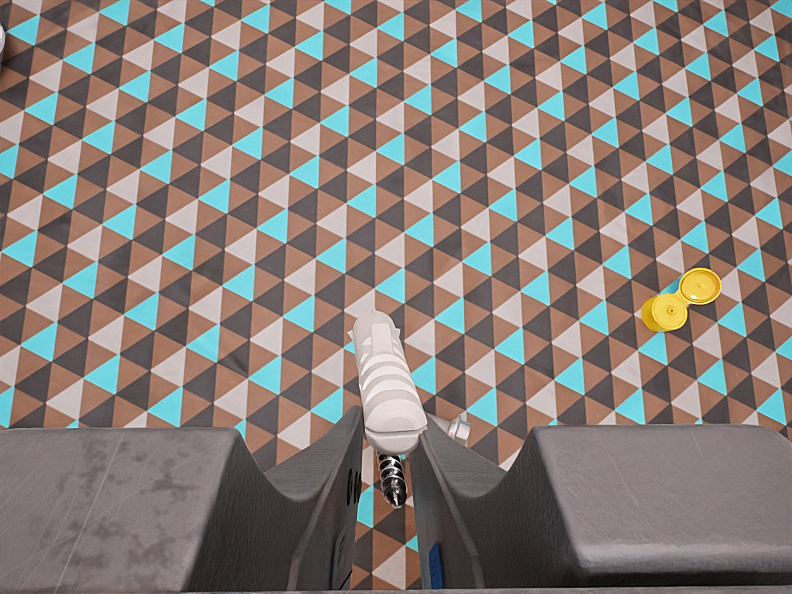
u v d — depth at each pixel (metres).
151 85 0.451
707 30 0.511
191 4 0.470
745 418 0.433
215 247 0.427
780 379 0.443
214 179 0.438
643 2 0.511
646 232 0.461
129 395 0.398
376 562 0.388
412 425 0.115
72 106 0.441
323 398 0.409
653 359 0.437
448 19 0.489
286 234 0.434
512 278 0.442
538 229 0.453
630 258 0.454
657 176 0.473
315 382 0.411
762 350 0.447
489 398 0.420
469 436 0.412
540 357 0.430
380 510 0.395
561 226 0.455
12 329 0.401
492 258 0.444
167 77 0.454
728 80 0.501
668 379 0.435
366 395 0.125
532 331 0.434
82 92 0.445
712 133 0.487
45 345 0.400
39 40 0.451
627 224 0.461
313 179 0.446
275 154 0.447
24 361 0.397
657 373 0.435
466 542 0.064
